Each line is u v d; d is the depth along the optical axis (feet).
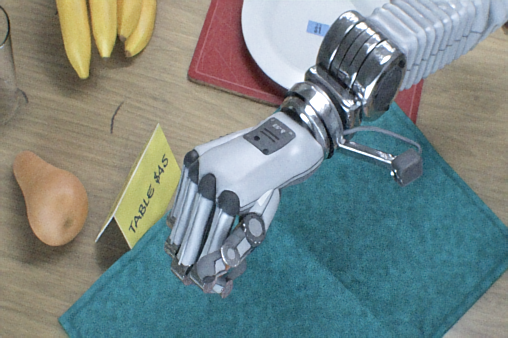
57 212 3.628
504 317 3.722
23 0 4.334
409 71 3.307
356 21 3.193
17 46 4.215
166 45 4.253
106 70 4.177
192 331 3.621
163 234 3.795
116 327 3.619
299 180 3.031
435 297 3.733
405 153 3.077
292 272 3.721
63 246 3.779
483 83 4.233
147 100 4.114
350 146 3.117
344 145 3.123
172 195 3.906
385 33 3.267
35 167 3.761
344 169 3.981
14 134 4.007
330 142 3.098
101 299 3.664
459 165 4.032
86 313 3.637
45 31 4.260
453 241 3.849
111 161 3.967
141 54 4.224
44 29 4.264
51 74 4.155
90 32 4.268
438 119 4.134
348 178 3.962
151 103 4.108
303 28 4.282
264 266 3.760
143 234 3.763
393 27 3.282
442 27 3.367
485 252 3.832
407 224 3.875
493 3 3.610
